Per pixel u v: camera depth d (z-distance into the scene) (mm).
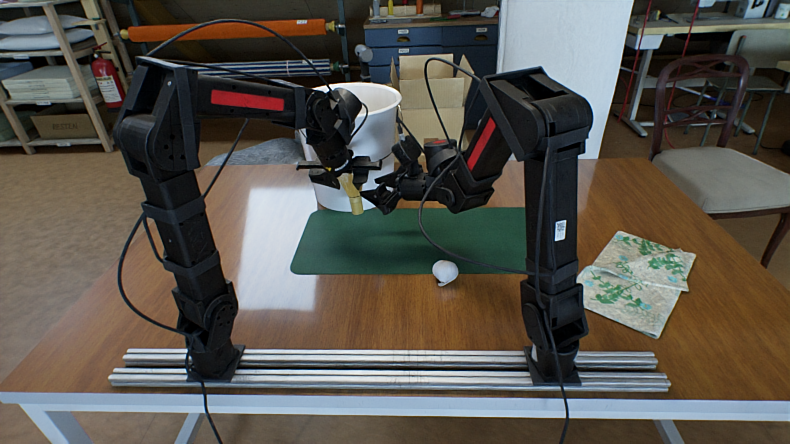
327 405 664
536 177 533
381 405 658
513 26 1934
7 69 3400
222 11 4184
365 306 810
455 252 937
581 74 1868
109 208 2689
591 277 842
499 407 649
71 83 3217
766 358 677
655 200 1088
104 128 3386
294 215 1095
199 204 550
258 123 3898
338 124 739
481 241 967
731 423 1366
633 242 938
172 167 491
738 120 3356
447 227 1020
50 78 3196
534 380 630
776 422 1363
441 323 766
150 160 479
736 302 781
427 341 733
